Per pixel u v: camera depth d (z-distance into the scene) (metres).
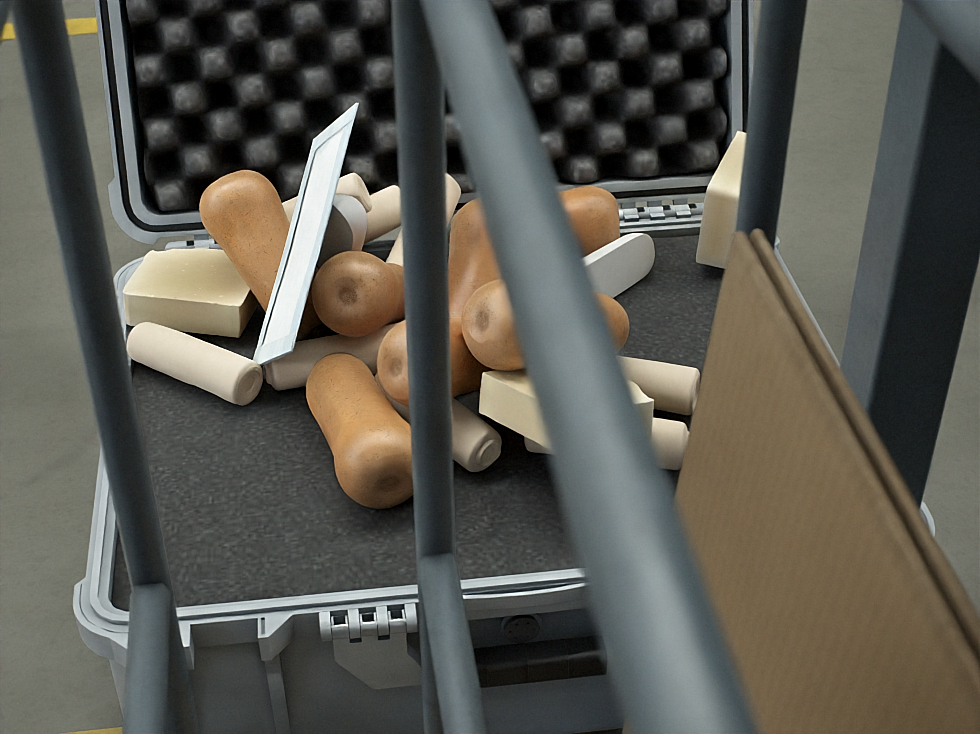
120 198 1.134
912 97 0.592
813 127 1.654
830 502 0.463
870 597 0.435
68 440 1.211
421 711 0.922
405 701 0.914
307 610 0.839
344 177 1.082
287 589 0.862
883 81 1.750
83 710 0.982
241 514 0.914
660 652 0.198
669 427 0.931
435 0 0.381
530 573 0.863
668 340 1.063
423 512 0.644
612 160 1.201
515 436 0.975
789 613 0.499
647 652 0.198
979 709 0.372
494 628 0.882
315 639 0.867
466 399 1.007
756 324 0.527
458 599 0.639
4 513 1.140
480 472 0.946
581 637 0.881
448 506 0.645
